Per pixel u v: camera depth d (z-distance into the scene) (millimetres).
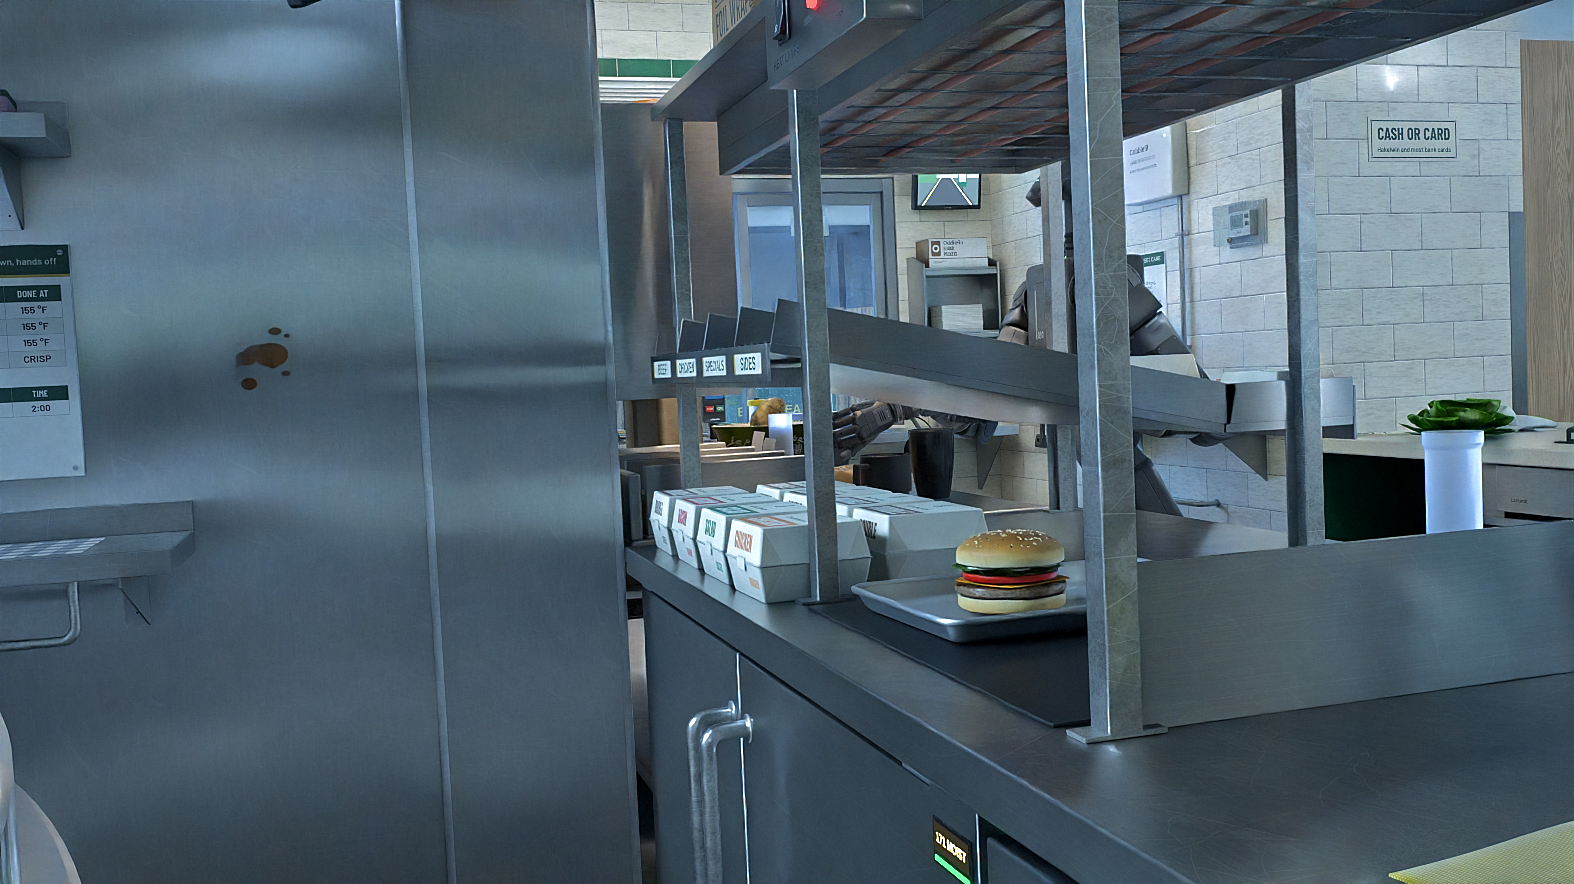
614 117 2048
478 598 1958
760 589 1460
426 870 1950
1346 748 839
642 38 5013
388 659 1925
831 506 1439
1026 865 834
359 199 1893
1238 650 918
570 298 1981
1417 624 959
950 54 1420
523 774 1985
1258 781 784
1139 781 794
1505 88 3867
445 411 1936
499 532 1964
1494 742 837
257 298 1859
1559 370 4152
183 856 1856
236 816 1874
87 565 1594
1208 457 4134
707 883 1463
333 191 1883
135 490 1824
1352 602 943
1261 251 3835
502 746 1975
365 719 1919
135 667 1831
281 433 1874
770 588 1455
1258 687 923
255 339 1860
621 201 2056
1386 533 3775
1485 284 3870
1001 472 5484
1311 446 1609
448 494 1941
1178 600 903
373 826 1927
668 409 2820
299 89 1865
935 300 5376
